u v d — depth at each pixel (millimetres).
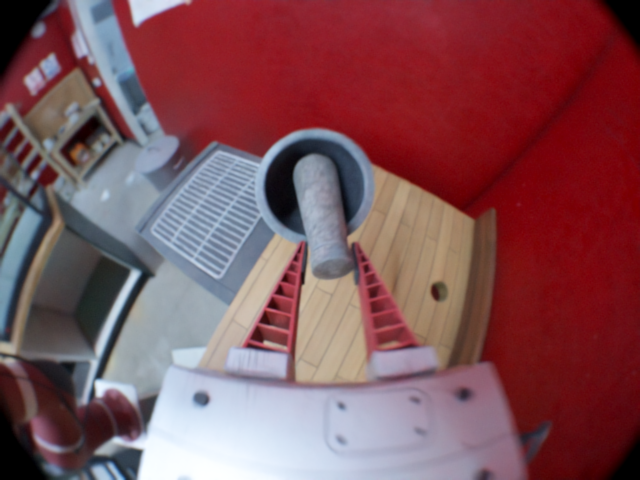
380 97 530
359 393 55
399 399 53
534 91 258
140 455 498
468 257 524
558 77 181
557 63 156
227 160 675
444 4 212
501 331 308
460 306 460
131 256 1108
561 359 145
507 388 216
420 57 368
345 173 194
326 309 428
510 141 414
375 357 76
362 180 167
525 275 306
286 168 188
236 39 474
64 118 827
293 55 497
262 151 1012
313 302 432
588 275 150
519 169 422
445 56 332
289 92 639
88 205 1344
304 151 180
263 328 90
